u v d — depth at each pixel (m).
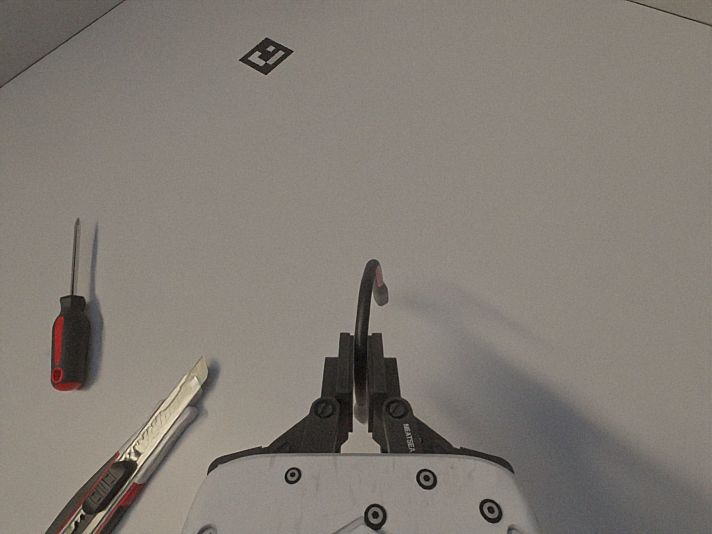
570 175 0.398
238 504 0.101
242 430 0.326
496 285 0.357
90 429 0.339
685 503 0.276
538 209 0.385
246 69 0.515
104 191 0.452
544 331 0.335
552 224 0.377
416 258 0.376
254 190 0.430
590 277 0.351
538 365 0.324
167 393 0.346
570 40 0.478
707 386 0.305
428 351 0.338
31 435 0.342
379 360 0.164
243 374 0.346
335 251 0.388
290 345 0.353
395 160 0.428
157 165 0.460
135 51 0.556
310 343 0.352
